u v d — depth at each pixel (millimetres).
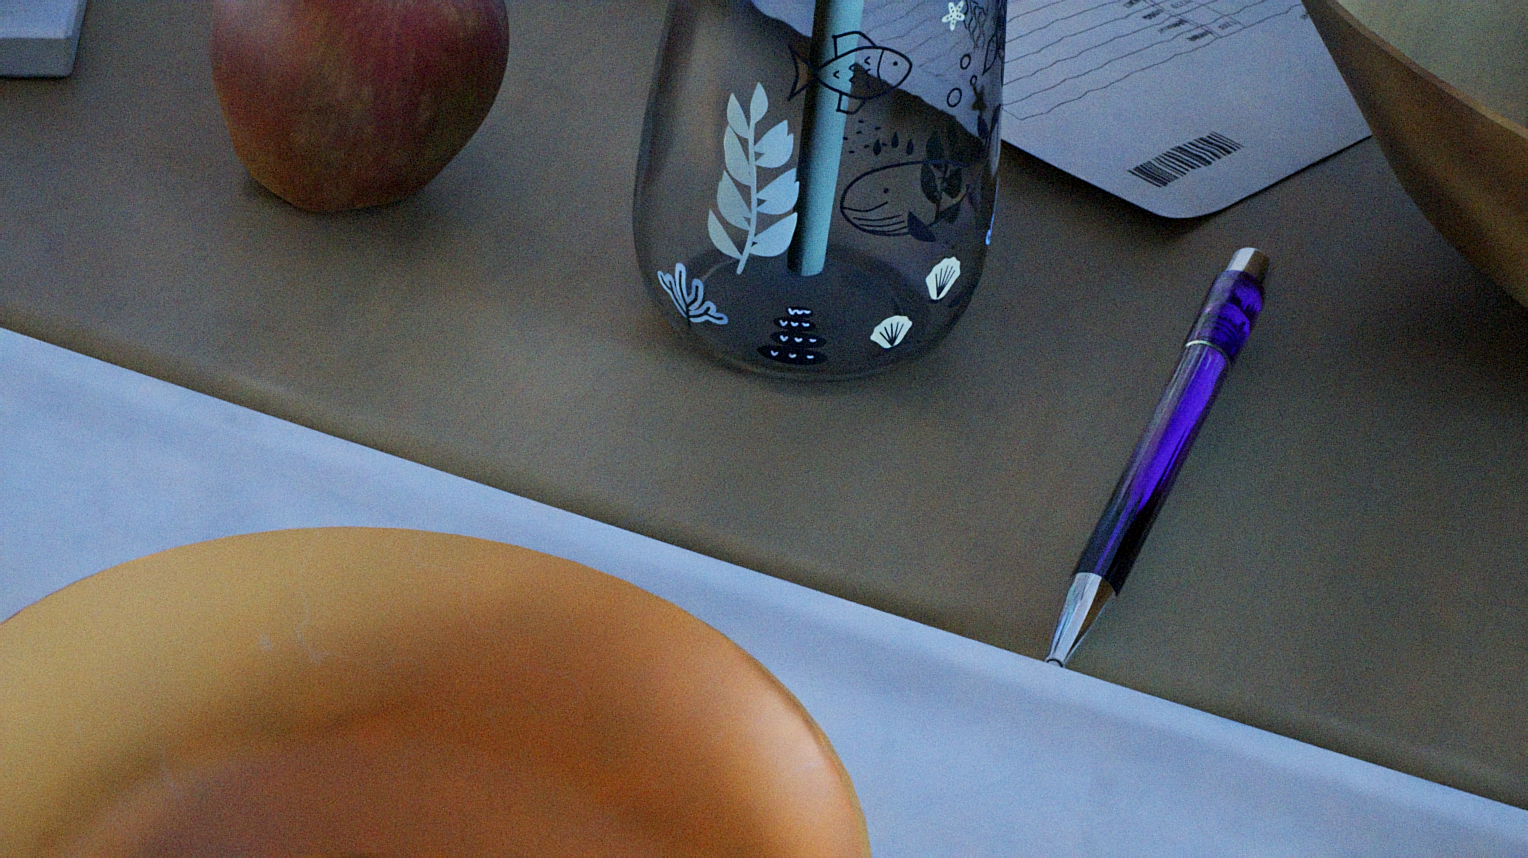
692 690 367
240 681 376
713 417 512
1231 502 505
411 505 444
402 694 382
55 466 459
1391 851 404
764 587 428
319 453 448
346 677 380
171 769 373
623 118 607
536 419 506
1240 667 464
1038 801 413
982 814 410
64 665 358
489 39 538
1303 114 643
